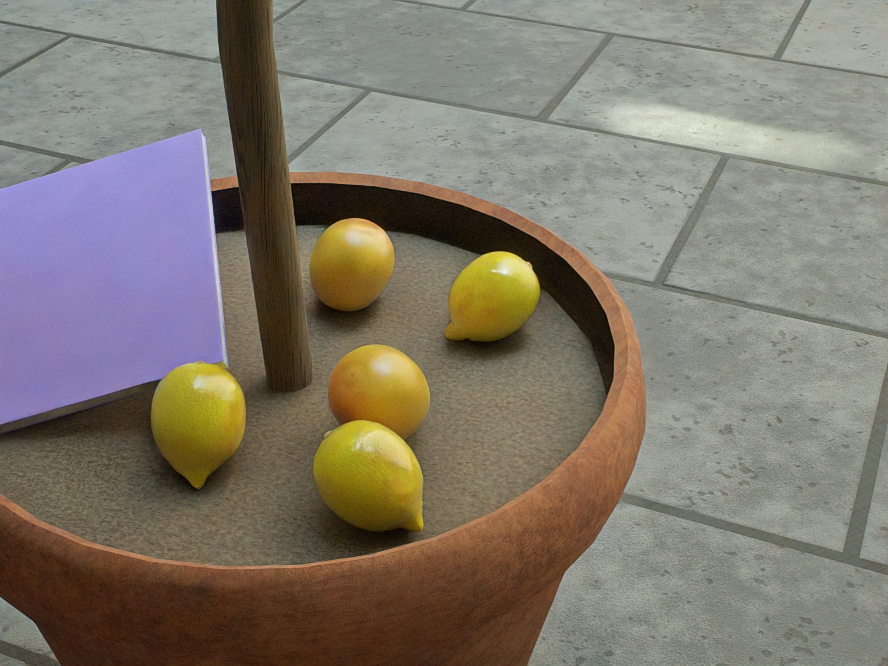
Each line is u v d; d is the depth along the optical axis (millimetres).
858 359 1592
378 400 826
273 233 850
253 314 1007
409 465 781
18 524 744
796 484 1398
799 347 1613
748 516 1355
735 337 1630
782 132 2133
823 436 1467
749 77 2321
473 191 1946
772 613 1240
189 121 2142
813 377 1560
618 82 2297
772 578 1279
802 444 1455
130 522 809
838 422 1488
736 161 2043
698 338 1627
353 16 2551
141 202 965
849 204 1926
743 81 2306
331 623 724
